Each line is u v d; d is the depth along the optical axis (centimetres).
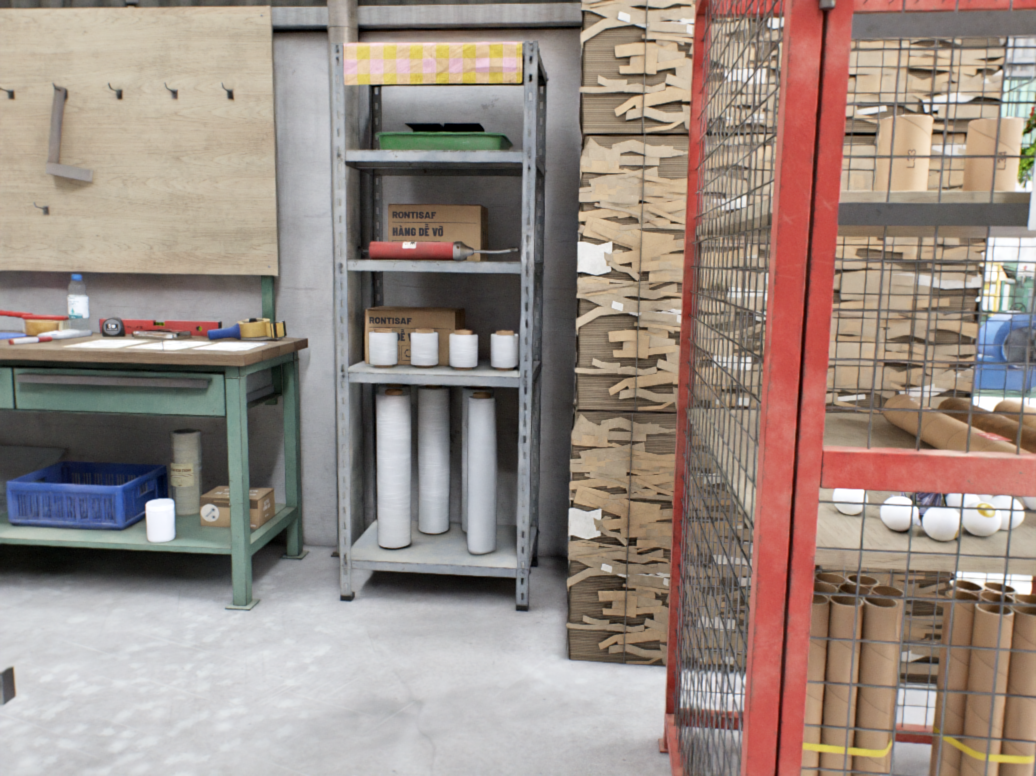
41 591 269.3
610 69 204.9
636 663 225.2
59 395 254.4
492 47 235.4
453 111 287.9
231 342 274.7
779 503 84.5
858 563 85.9
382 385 285.3
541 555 307.3
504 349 258.9
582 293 212.5
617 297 211.7
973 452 83.6
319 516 314.1
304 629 244.1
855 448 84.6
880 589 151.0
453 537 284.4
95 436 318.8
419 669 221.3
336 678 216.0
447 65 237.1
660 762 181.9
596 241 210.7
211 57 284.5
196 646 232.7
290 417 294.9
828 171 79.7
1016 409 151.8
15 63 291.8
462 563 260.2
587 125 207.3
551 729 194.0
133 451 318.1
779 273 81.3
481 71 236.3
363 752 184.0
